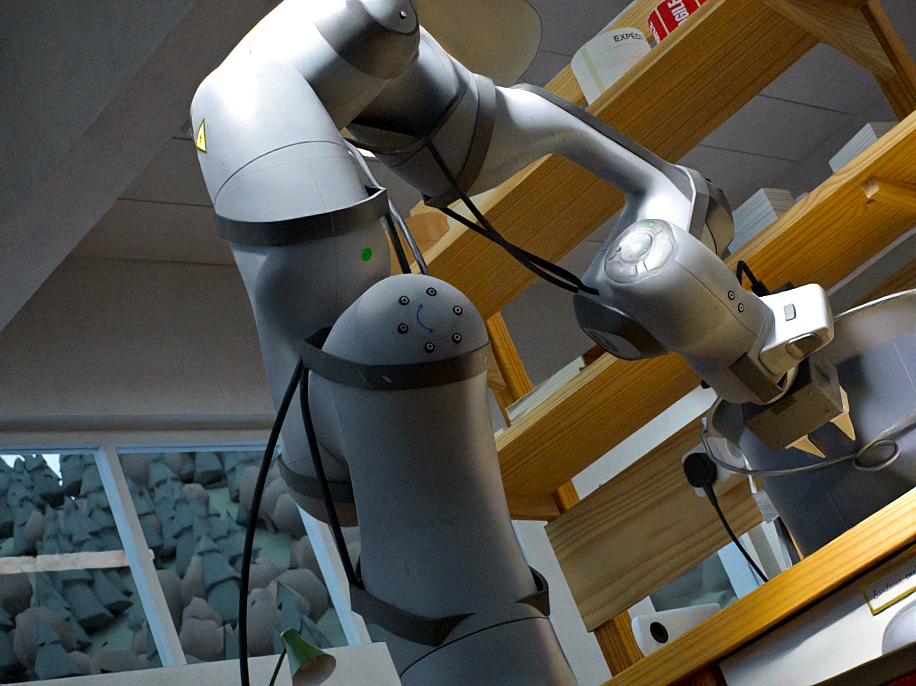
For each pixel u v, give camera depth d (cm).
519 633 121.5
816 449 173.9
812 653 166.5
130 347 554.6
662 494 268.4
